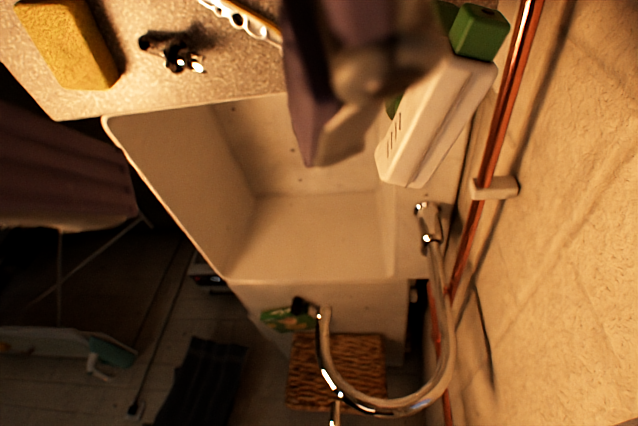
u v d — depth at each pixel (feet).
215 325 5.831
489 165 1.049
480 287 1.635
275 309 3.530
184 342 5.711
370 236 3.090
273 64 1.311
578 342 0.806
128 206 0.218
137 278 6.822
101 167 0.197
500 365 1.380
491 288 1.466
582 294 0.783
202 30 1.228
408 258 2.542
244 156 3.220
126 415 5.026
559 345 0.898
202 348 5.108
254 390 5.003
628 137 0.613
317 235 3.200
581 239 0.779
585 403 0.783
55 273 7.303
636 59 0.581
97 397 5.311
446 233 2.270
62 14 1.111
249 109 2.807
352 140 0.184
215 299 6.184
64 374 5.669
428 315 3.658
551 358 0.944
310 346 3.864
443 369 1.443
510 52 0.795
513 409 1.248
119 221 0.215
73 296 6.785
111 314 6.338
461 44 0.379
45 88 1.471
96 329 6.170
